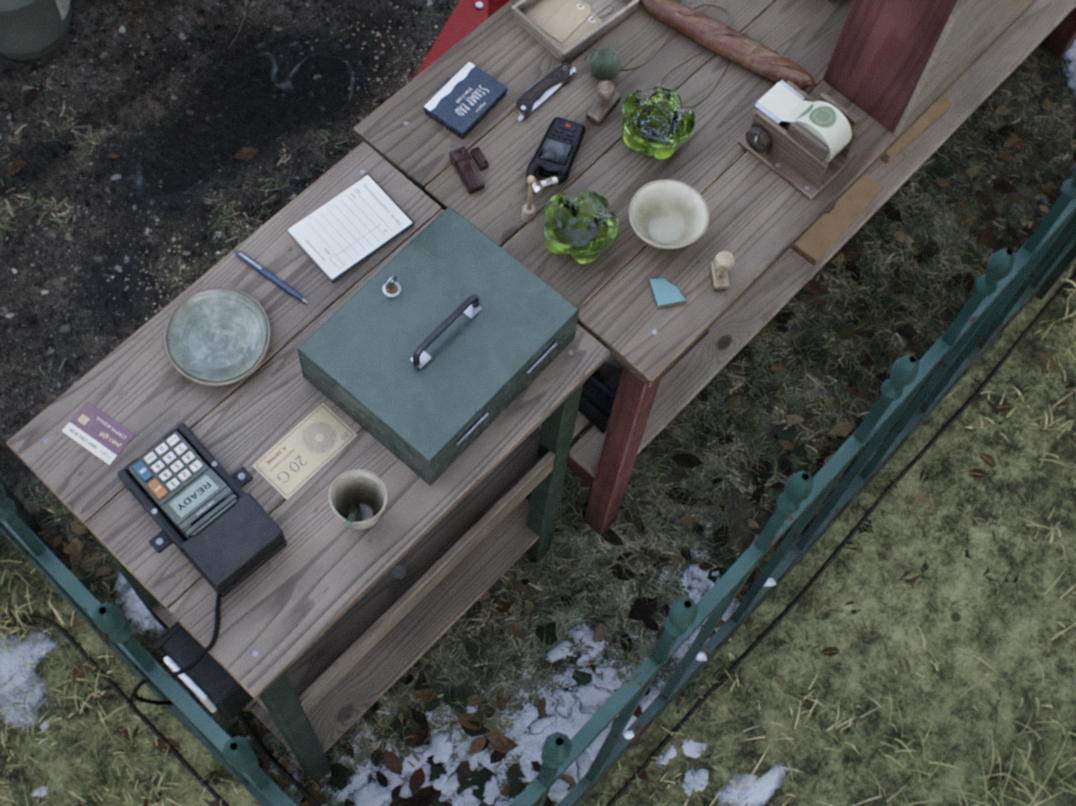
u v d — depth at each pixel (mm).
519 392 2007
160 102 3267
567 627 2832
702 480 2968
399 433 1888
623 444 2469
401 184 2144
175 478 1905
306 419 1987
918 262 3196
